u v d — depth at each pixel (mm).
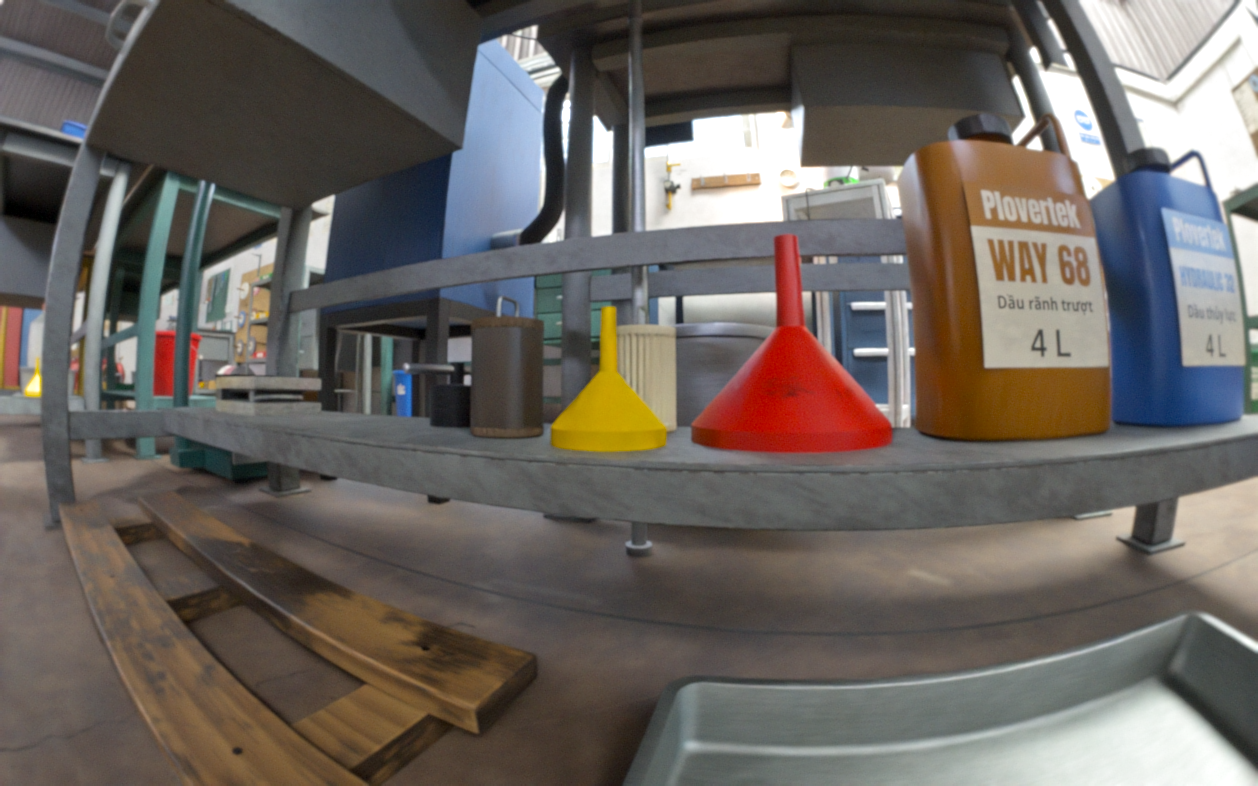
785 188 2332
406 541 547
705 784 169
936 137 655
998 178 240
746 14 625
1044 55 398
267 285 3506
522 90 995
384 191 829
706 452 273
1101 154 1619
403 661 214
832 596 387
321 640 223
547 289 2157
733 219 2424
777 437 264
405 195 807
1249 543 143
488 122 874
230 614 276
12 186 434
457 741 199
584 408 300
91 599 152
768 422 272
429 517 669
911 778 141
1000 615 278
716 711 200
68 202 293
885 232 423
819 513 212
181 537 319
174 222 1153
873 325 1776
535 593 422
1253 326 484
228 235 1399
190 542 310
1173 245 178
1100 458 158
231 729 116
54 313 298
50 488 279
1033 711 143
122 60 222
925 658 252
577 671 287
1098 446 176
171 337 982
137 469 678
